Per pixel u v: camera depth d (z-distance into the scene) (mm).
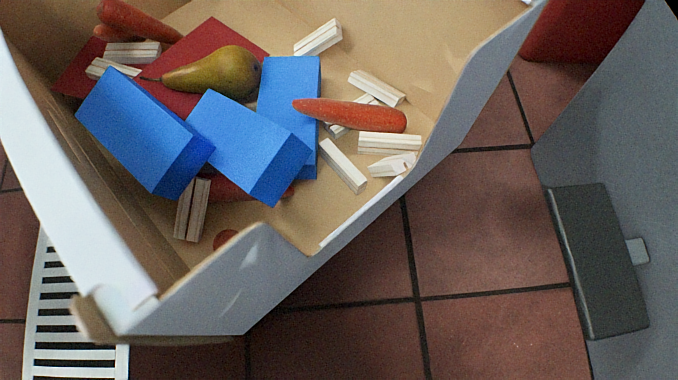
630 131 288
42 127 207
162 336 228
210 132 411
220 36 521
